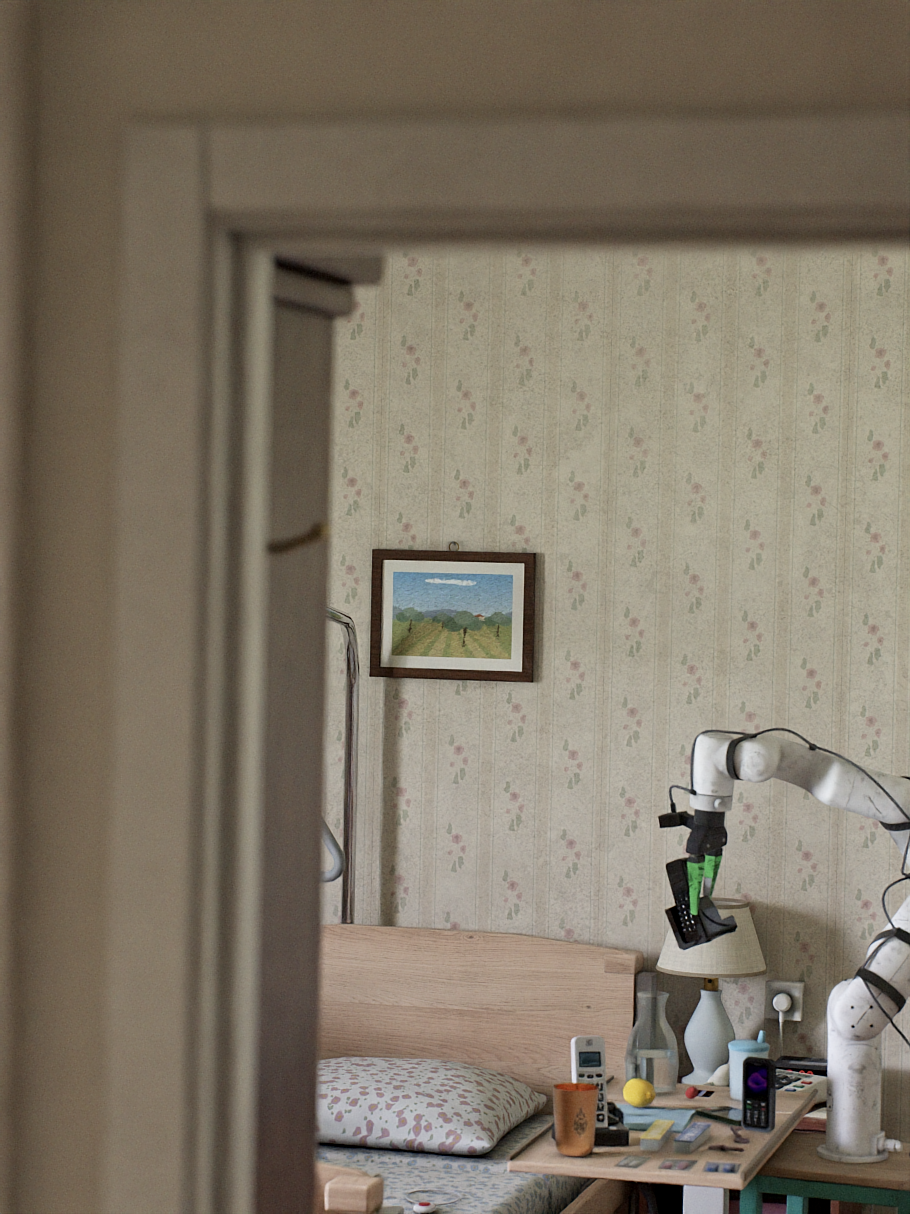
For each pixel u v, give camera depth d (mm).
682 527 6728
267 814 2531
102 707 2008
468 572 6845
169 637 1982
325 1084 6320
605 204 1902
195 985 1993
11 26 1969
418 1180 5962
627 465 6758
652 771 6757
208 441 1983
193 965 1993
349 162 1944
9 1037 2011
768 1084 5387
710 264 6701
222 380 1992
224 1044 2022
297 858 2625
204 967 1991
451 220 1938
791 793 6677
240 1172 2035
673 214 1900
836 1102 5398
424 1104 6237
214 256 1980
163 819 1986
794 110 1881
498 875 6854
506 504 6832
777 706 6681
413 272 6878
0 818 1987
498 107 1930
